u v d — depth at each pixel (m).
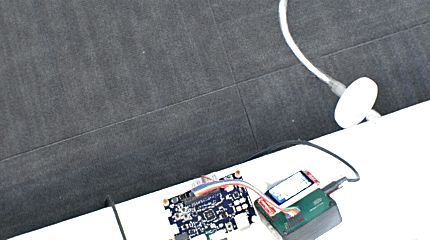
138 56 1.804
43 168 1.737
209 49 1.805
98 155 1.742
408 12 1.819
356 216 0.937
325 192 0.896
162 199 0.948
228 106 1.766
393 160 0.954
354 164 0.954
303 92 1.771
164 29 1.821
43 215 1.708
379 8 1.823
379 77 1.777
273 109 1.762
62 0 1.848
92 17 1.834
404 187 0.945
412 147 0.958
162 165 1.733
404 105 1.757
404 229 0.931
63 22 1.833
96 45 1.814
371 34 1.806
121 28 1.824
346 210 0.939
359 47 1.798
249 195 0.947
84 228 0.941
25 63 1.807
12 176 1.733
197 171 1.727
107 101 1.776
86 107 1.774
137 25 1.825
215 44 1.808
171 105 1.770
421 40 1.799
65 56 1.809
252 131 1.749
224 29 1.817
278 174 0.953
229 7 1.832
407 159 0.954
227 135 1.748
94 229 0.940
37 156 1.745
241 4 1.834
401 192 0.943
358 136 0.964
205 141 1.745
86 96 1.781
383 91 1.767
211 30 1.817
